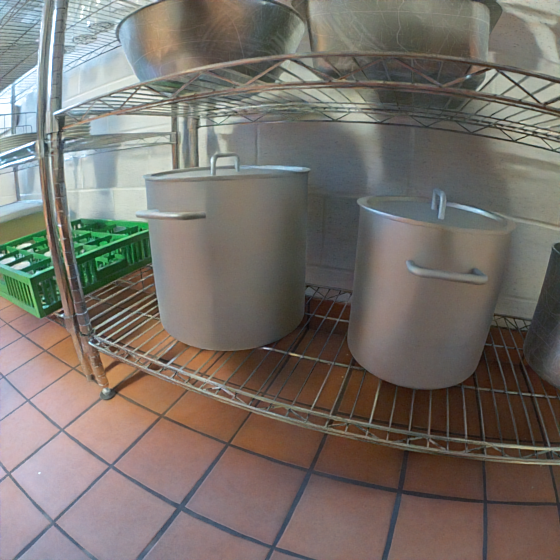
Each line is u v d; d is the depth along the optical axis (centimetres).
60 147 45.0
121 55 87.7
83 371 67.5
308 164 79.8
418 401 65.3
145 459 50.3
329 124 74.1
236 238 48.1
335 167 77.5
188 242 48.4
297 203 52.8
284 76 73.3
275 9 38.2
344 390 70.4
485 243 35.9
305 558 34.5
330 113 72.9
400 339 43.6
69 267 52.5
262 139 81.8
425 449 35.3
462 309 39.2
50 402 59.7
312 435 58.1
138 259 89.2
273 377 75.0
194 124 78.3
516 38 47.7
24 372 67.7
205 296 51.2
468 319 39.8
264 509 42.8
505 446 32.6
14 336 82.8
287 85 29.0
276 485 47.3
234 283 50.6
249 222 47.9
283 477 48.9
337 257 85.5
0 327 86.6
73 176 115.7
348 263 84.9
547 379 41.8
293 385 72.3
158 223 50.2
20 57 70.9
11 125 117.8
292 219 52.6
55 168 45.7
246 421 61.6
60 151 45.3
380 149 71.7
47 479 41.1
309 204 83.4
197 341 54.9
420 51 28.4
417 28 27.1
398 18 27.3
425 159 68.4
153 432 56.8
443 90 23.7
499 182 62.8
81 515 36.5
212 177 44.2
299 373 76.4
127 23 37.3
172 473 48.2
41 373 68.6
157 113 66.4
